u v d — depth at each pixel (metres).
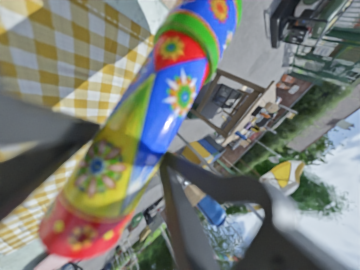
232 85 2.148
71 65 0.101
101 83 0.124
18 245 0.194
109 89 0.133
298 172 2.642
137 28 0.114
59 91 0.106
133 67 0.134
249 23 1.348
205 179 0.050
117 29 0.105
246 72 2.188
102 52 0.108
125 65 0.128
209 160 2.353
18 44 0.078
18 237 0.183
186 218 0.055
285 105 5.567
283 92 5.569
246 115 0.999
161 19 0.123
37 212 0.177
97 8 0.090
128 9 0.102
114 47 0.112
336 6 1.274
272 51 2.371
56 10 0.079
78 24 0.089
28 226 0.182
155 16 0.118
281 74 4.505
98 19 0.094
